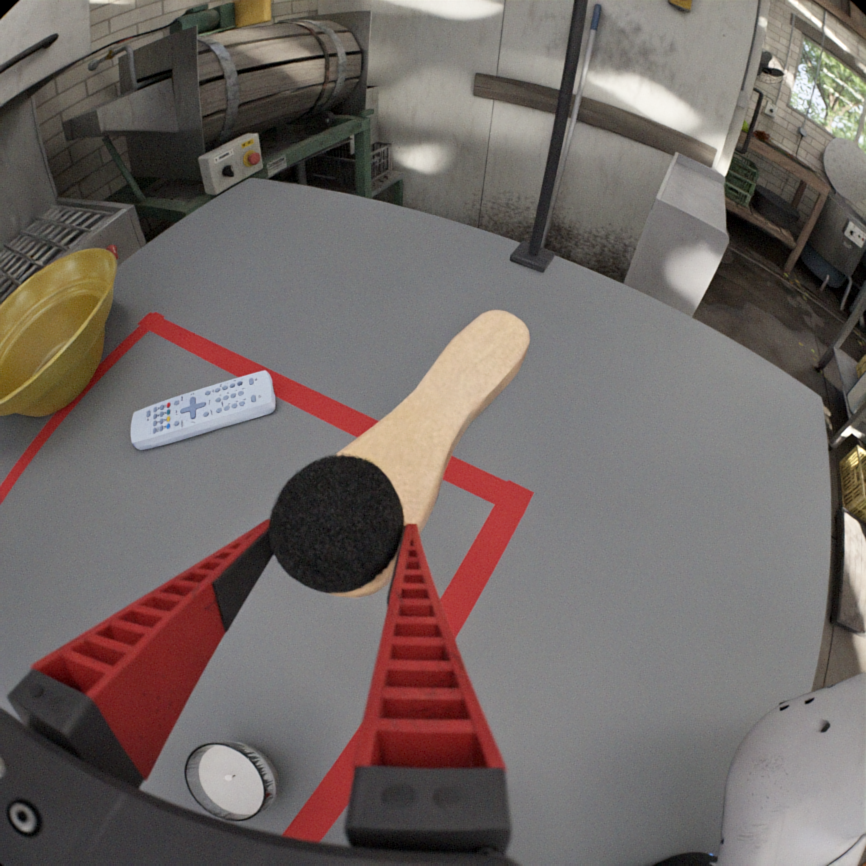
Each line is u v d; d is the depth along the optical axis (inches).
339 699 13.38
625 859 9.61
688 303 43.09
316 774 11.73
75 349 16.07
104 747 2.11
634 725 12.94
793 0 34.30
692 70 40.51
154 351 21.80
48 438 18.18
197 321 23.17
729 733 12.27
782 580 16.00
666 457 19.56
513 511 17.72
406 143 76.21
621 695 13.64
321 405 20.14
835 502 55.43
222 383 19.53
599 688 13.84
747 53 32.04
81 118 26.29
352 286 25.06
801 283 97.51
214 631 4.46
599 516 17.75
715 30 32.04
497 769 2.15
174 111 34.96
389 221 29.56
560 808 11.23
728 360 23.91
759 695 13.04
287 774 11.59
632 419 20.69
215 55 32.30
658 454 19.63
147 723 2.80
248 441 18.88
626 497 18.29
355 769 2.17
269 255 26.89
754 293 87.78
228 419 18.71
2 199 26.59
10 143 22.60
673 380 22.42
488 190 77.34
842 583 43.90
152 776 10.48
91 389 20.15
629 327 24.56
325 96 52.11
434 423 7.41
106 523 16.05
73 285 20.59
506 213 79.59
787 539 17.20
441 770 2.15
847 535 48.18
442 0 47.69
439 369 7.78
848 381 61.54
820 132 71.56
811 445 20.65
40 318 19.90
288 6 49.88
